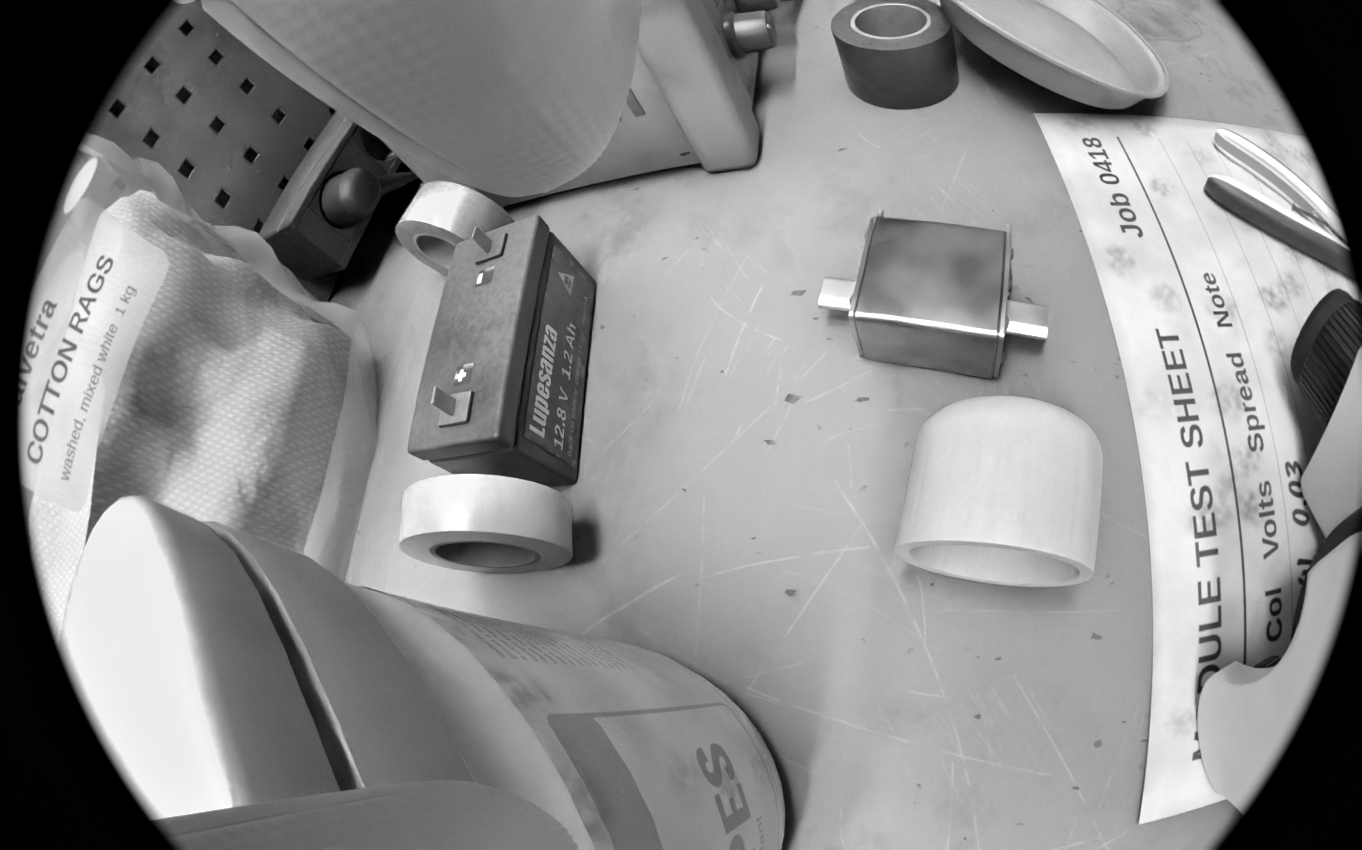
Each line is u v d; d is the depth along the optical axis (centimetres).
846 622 18.1
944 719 15.7
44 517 12.7
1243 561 13.2
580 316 25.5
